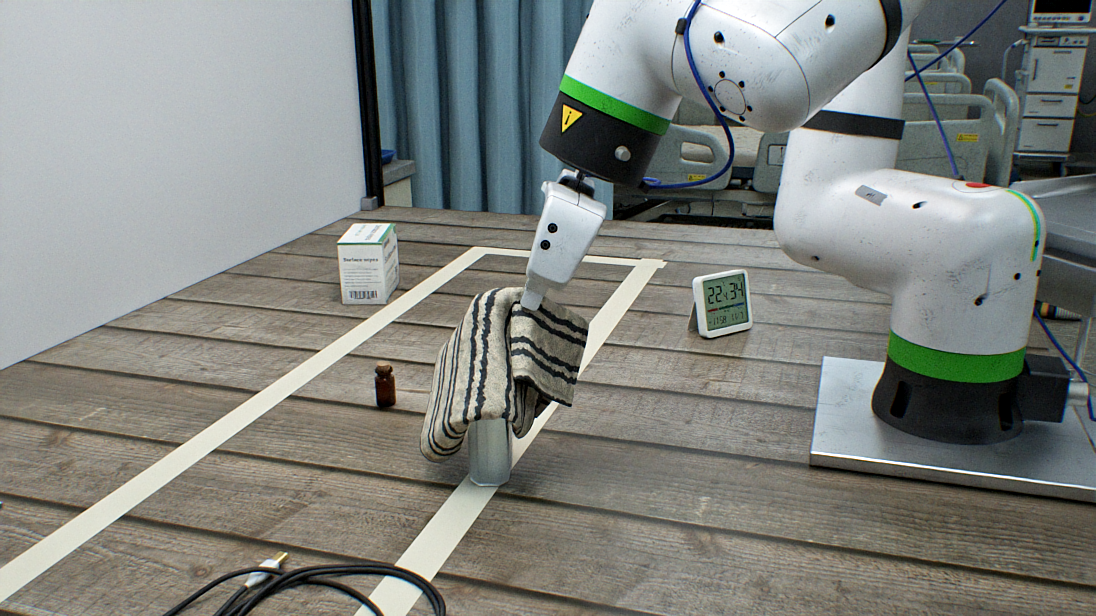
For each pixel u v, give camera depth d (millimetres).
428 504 895
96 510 890
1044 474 905
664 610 740
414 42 3159
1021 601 747
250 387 1162
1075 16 6621
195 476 951
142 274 1453
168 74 1467
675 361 1230
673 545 826
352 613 740
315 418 1077
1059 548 816
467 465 967
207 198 1583
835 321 1369
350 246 1431
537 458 980
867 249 997
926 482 926
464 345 886
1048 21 6685
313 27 1838
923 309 955
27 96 1222
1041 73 6656
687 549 820
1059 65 6606
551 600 753
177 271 1529
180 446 1013
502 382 869
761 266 1640
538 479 939
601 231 1884
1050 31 6509
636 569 792
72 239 1315
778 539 833
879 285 1015
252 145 1688
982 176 3684
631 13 767
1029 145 6826
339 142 1971
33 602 757
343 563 795
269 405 1111
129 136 1400
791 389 1141
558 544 829
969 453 947
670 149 4022
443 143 3362
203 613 742
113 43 1354
